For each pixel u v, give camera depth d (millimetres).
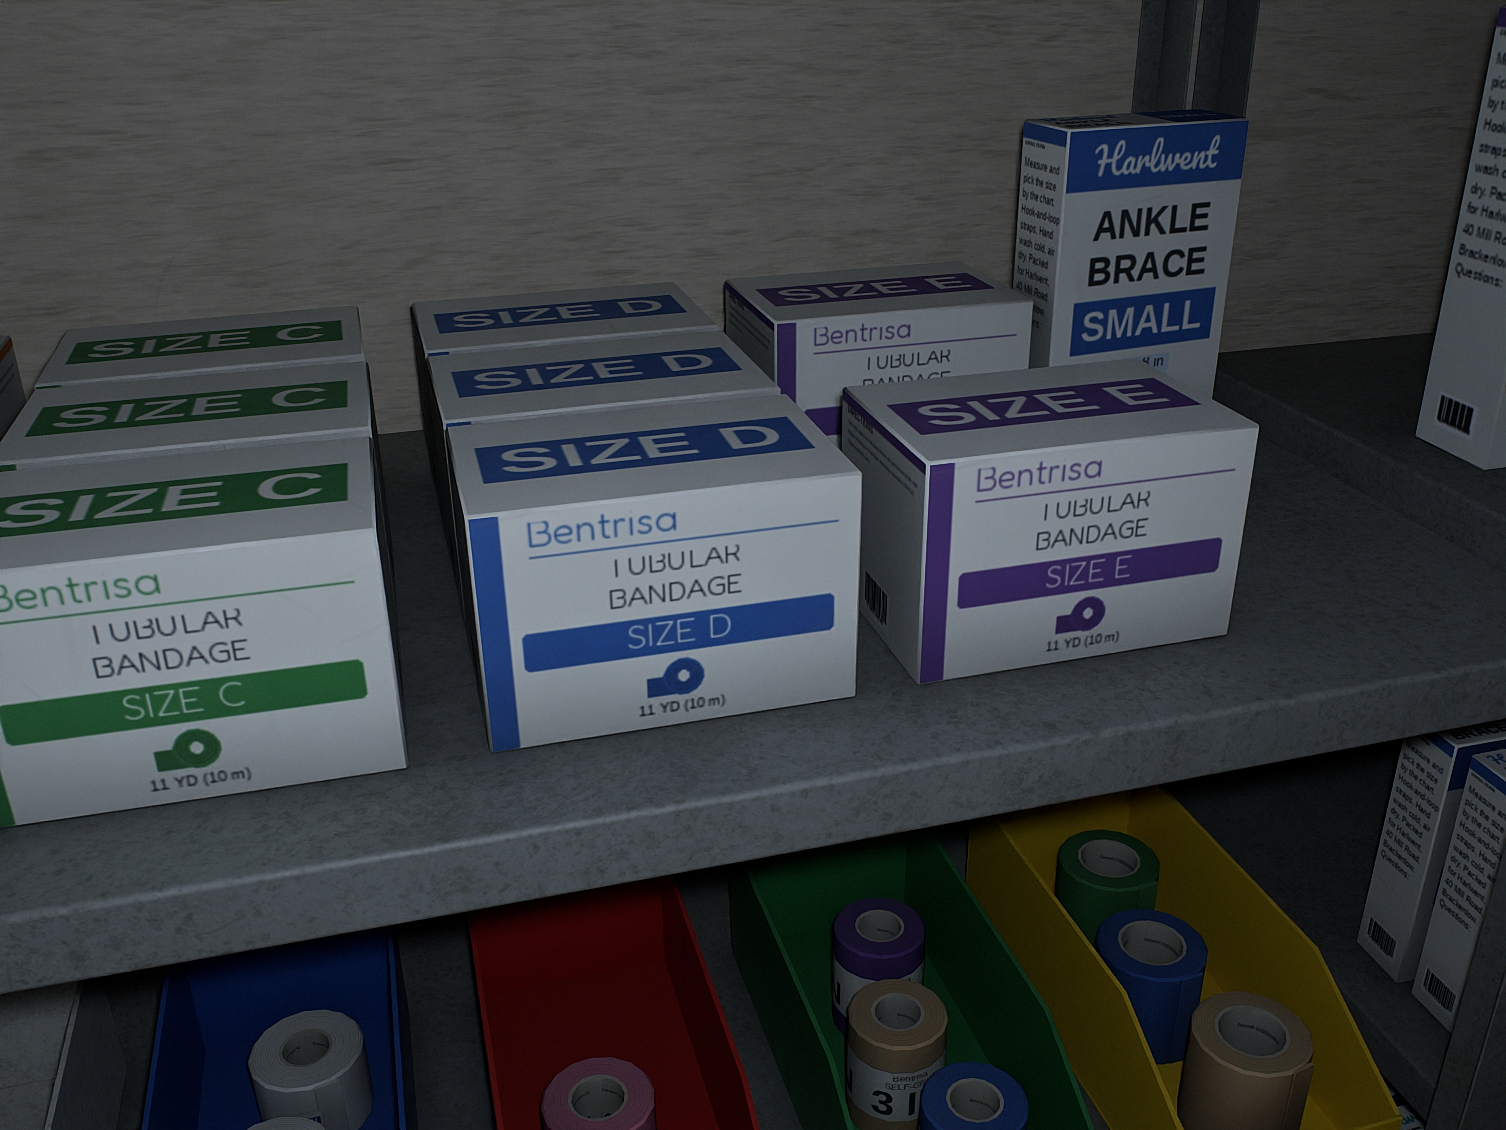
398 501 760
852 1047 789
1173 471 566
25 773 480
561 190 846
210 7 752
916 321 741
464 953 954
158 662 476
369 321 846
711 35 833
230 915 466
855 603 547
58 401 608
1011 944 921
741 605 533
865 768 519
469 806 499
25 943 449
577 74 821
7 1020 818
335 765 511
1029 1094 798
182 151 778
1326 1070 807
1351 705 573
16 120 748
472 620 535
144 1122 693
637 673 532
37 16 731
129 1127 815
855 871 954
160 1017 760
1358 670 583
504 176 833
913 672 576
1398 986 916
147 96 762
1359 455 836
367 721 507
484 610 504
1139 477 563
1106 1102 810
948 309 743
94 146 764
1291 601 642
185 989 830
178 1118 763
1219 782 1136
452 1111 827
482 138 821
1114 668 587
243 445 563
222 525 481
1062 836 996
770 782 511
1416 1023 885
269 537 472
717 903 1001
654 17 820
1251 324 1026
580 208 854
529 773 518
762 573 530
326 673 495
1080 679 578
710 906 998
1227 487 578
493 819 491
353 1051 799
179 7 748
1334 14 941
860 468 608
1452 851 855
